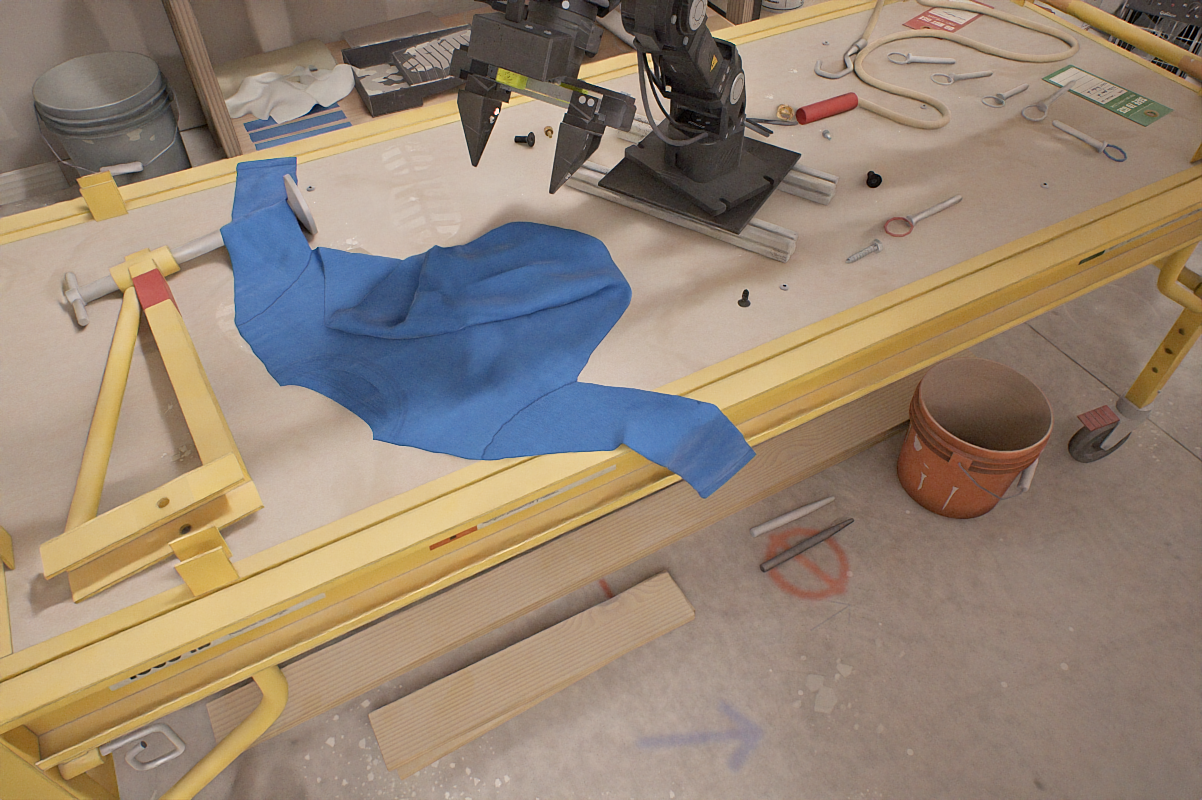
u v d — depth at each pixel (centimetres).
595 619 155.2
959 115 133.1
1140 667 153.5
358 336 99.1
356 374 95.2
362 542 81.1
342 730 145.5
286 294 103.9
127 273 102.5
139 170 222.2
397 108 241.9
